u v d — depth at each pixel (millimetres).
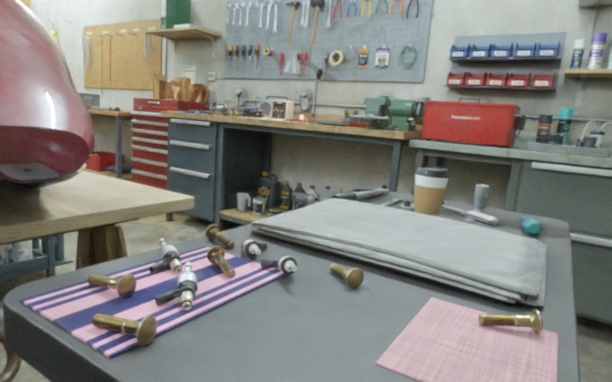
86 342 322
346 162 3217
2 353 1509
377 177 3090
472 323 404
